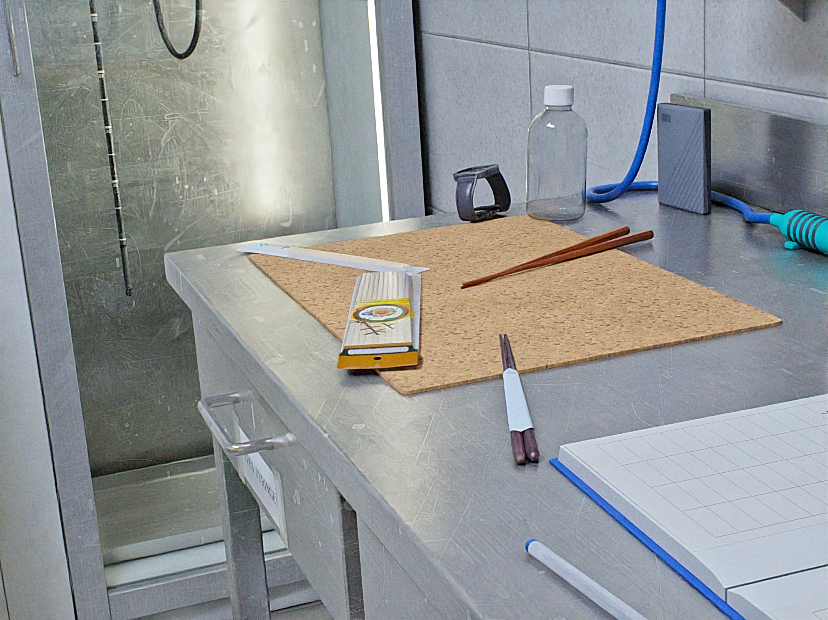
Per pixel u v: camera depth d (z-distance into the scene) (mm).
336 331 1052
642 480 721
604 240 1268
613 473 732
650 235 1270
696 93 1488
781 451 747
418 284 1170
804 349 949
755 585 611
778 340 972
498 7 1949
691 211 1382
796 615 577
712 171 1456
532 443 795
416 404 892
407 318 1040
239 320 1107
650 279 1139
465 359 967
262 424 1091
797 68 1311
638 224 1345
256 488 1156
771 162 1352
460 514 725
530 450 787
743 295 1086
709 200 1364
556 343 989
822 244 1171
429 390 916
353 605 921
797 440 760
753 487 704
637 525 692
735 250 1224
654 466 738
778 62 1338
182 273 1271
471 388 915
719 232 1292
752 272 1150
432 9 2193
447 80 2180
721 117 1424
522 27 1883
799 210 1221
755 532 655
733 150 1412
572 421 845
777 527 658
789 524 660
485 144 2073
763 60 1361
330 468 844
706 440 769
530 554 670
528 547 671
